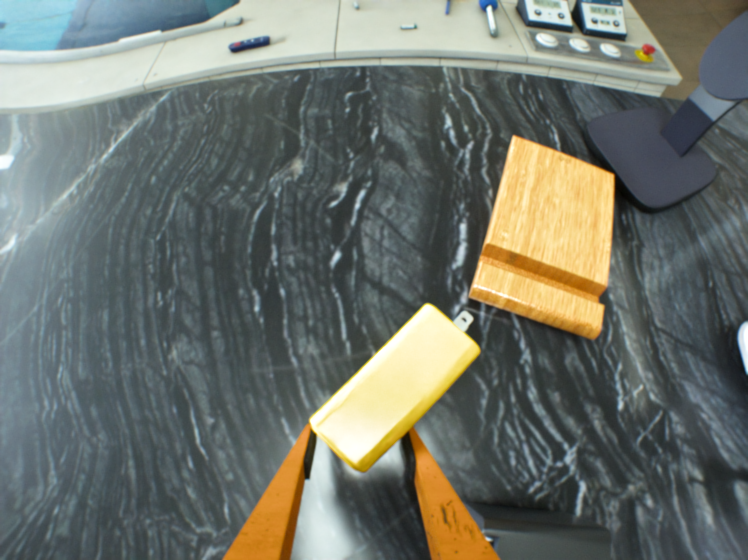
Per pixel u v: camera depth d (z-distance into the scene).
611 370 0.209
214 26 0.960
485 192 0.259
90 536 0.175
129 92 0.901
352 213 0.255
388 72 0.311
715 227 0.247
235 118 0.295
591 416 0.199
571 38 0.903
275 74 0.316
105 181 0.278
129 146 0.292
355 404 0.151
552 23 0.914
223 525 0.180
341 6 0.979
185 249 0.248
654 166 0.257
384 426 0.147
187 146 0.286
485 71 0.312
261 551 0.086
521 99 0.297
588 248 0.222
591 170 0.246
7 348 0.221
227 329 0.226
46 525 0.177
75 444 0.195
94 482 0.186
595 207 0.234
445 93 0.299
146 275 0.242
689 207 0.255
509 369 0.213
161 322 0.228
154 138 0.293
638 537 0.168
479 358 0.216
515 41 0.898
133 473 0.190
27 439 0.196
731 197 0.259
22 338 0.224
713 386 0.199
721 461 0.182
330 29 0.924
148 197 0.268
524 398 0.206
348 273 0.239
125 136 0.298
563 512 0.169
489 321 0.224
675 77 0.866
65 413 0.203
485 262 0.232
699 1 1.754
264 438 0.201
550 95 0.300
